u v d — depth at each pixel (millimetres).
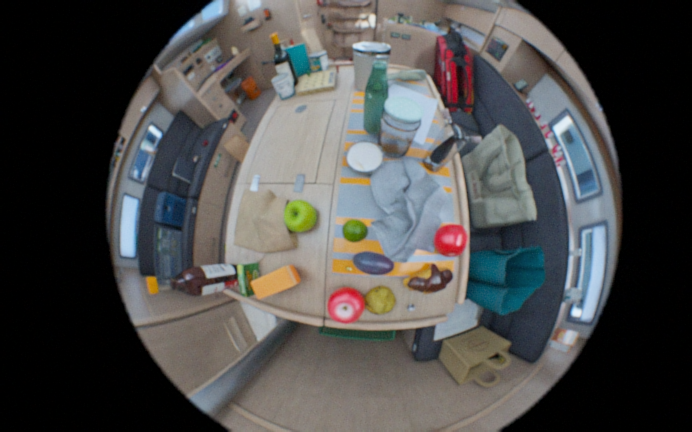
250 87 1212
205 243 790
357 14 915
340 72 504
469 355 321
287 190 371
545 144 291
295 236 345
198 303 476
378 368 463
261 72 1154
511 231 561
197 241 695
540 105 344
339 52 1562
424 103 458
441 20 761
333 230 351
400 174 381
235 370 161
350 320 243
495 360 261
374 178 377
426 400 201
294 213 302
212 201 889
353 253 340
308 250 340
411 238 323
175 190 622
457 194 379
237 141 942
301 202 299
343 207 363
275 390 197
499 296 255
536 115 320
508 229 586
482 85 612
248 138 1257
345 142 404
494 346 298
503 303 300
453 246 270
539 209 374
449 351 420
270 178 378
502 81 419
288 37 744
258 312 887
